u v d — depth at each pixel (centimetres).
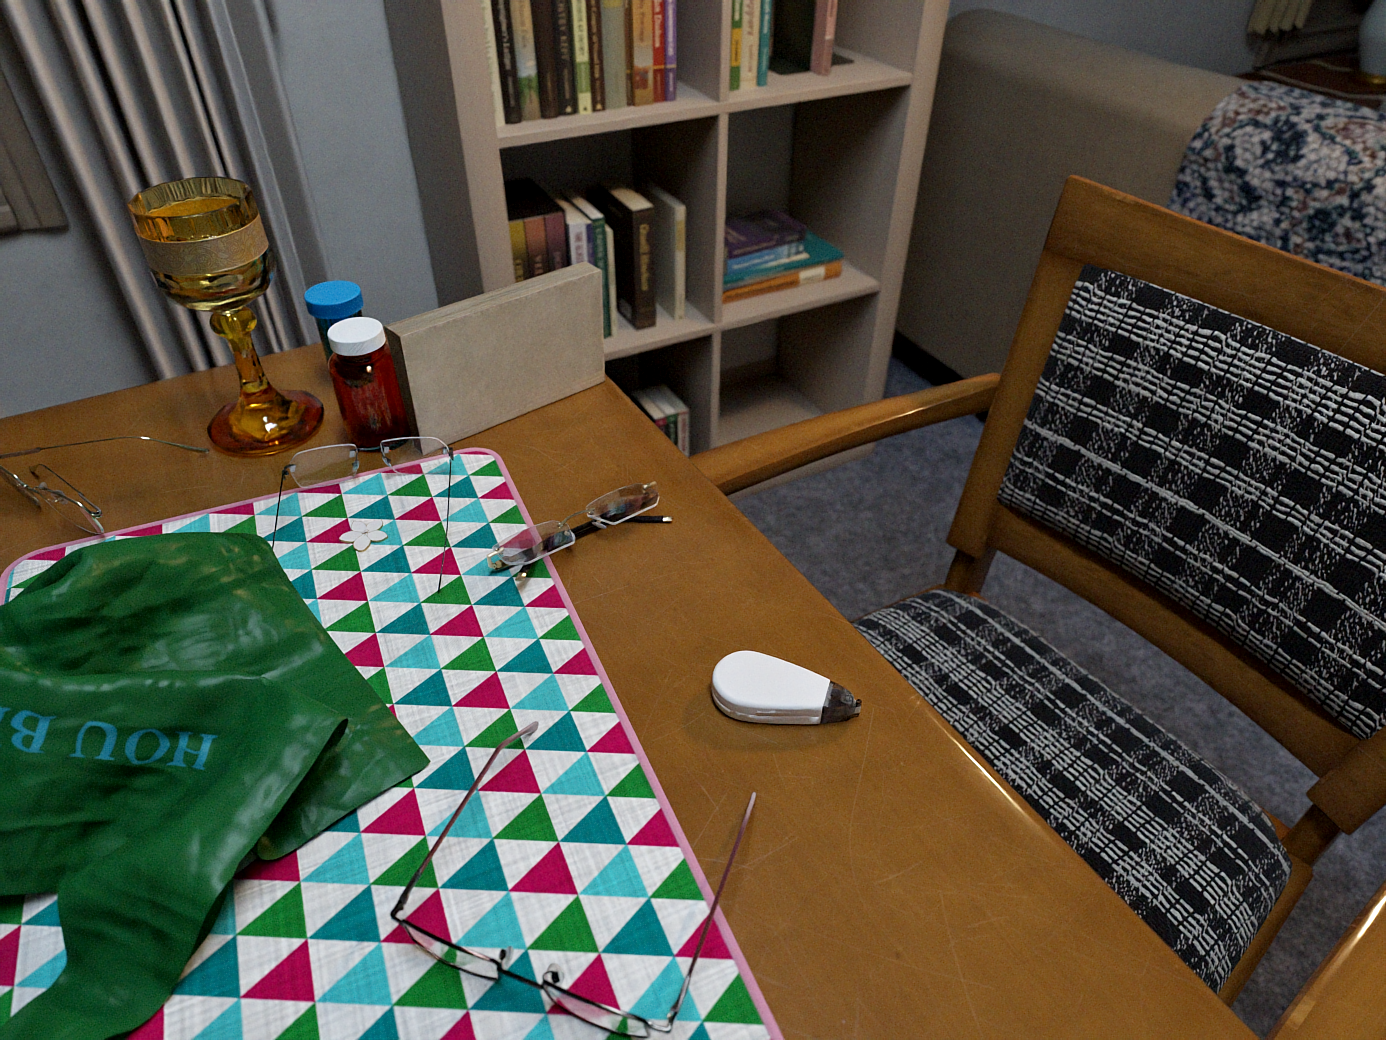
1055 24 197.3
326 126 141.7
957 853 45.7
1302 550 74.6
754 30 135.0
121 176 120.8
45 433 73.5
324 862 44.8
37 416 75.3
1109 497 86.9
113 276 139.7
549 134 124.7
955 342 199.4
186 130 128.1
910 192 160.6
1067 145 157.4
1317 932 117.9
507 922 42.5
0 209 127.1
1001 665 92.0
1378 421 69.5
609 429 74.4
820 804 47.8
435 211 145.9
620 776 48.6
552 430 74.2
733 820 47.1
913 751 50.4
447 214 139.1
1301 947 116.4
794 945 42.1
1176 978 41.1
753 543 63.7
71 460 70.7
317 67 136.6
